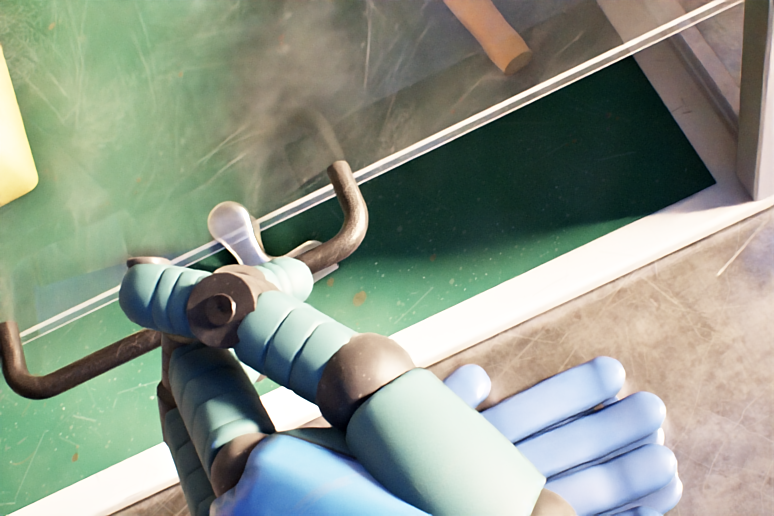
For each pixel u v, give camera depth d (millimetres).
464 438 203
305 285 282
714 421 496
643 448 487
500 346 540
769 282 518
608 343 526
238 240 569
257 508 205
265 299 224
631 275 539
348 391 212
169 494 552
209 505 230
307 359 217
